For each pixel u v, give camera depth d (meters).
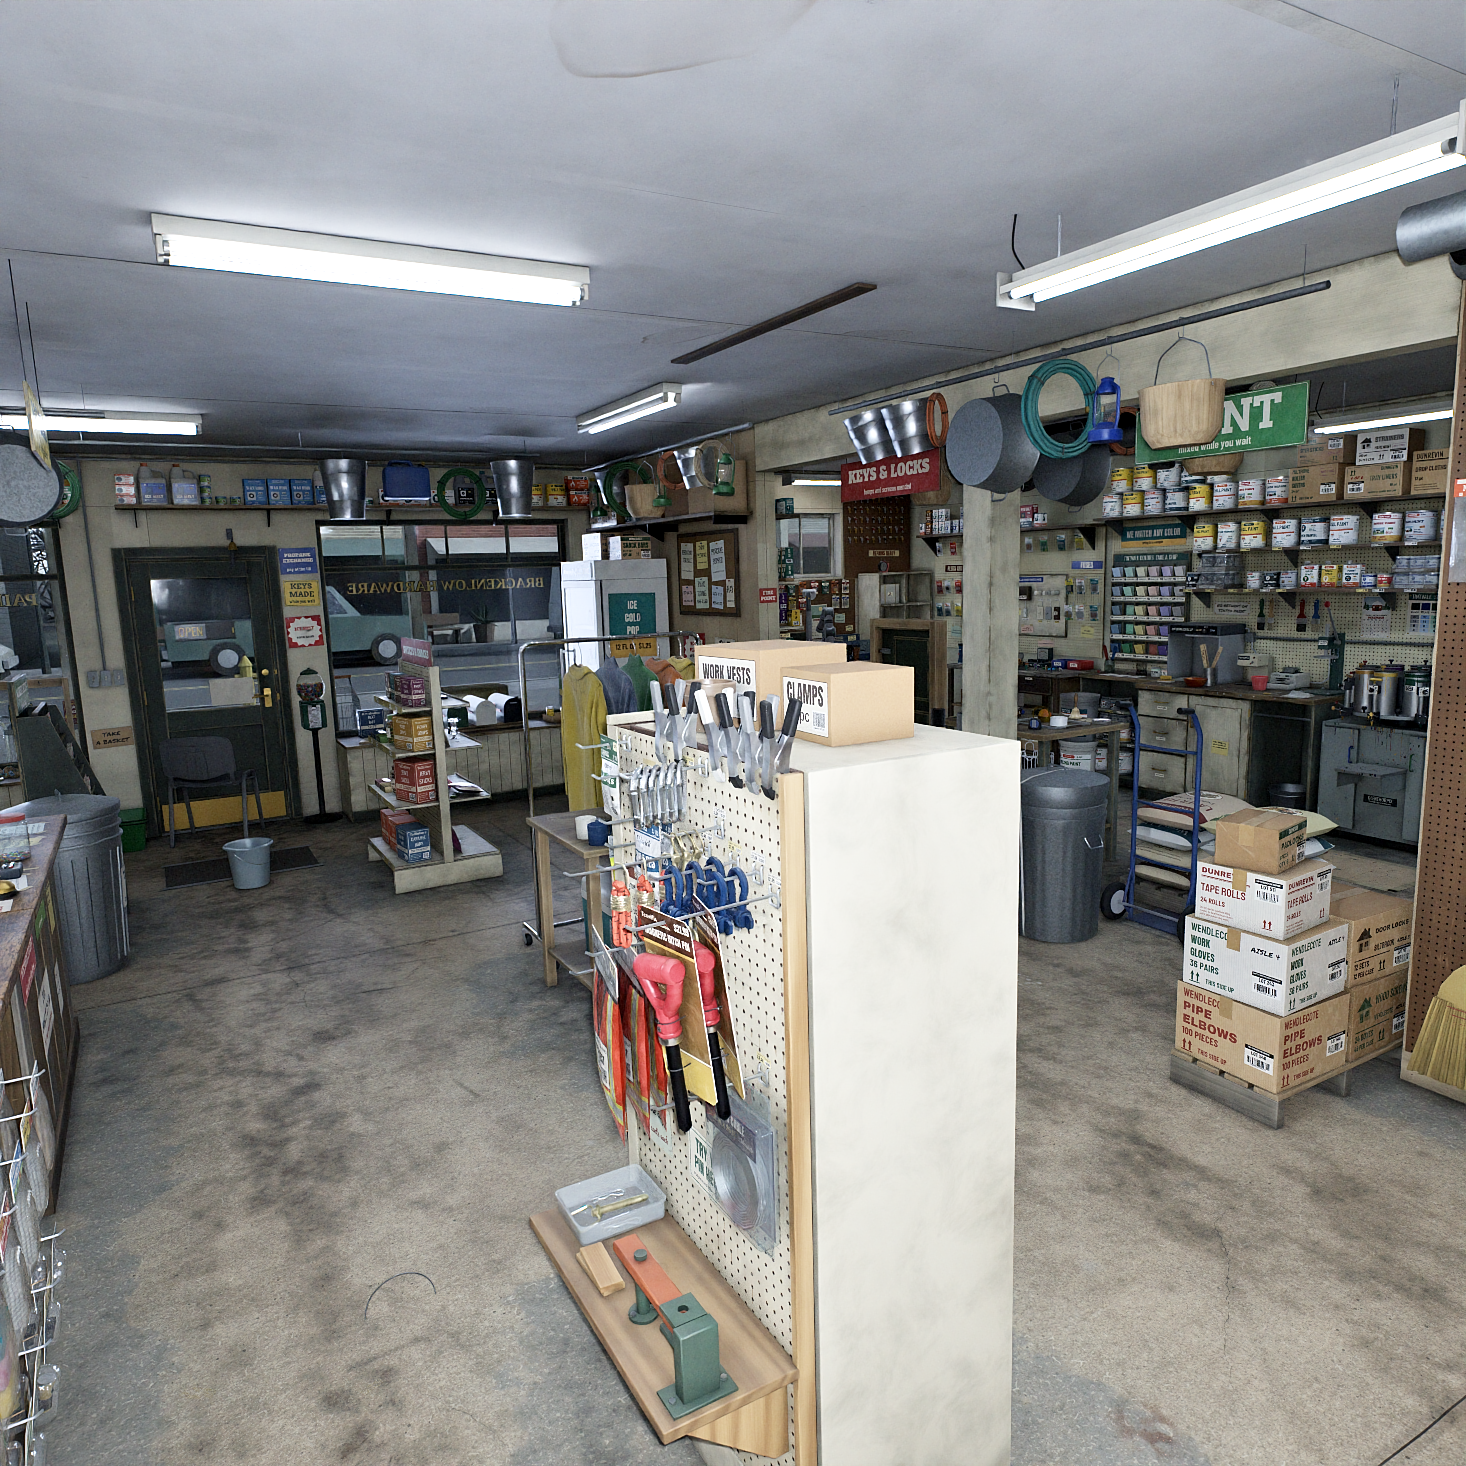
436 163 2.404
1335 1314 2.498
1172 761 7.598
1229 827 3.392
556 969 4.830
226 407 5.566
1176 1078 3.622
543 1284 2.694
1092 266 2.737
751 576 7.067
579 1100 3.634
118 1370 2.443
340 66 1.939
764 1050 1.731
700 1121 1.986
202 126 2.172
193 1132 3.502
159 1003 4.604
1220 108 2.243
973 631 5.190
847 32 1.875
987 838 1.800
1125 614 8.566
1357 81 2.135
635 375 5.037
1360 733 6.444
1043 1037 4.002
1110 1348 2.413
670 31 1.852
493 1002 4.499
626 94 2.089
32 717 5.051
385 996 4.601
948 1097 1.832
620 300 3.653
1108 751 6.225
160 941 5.416
